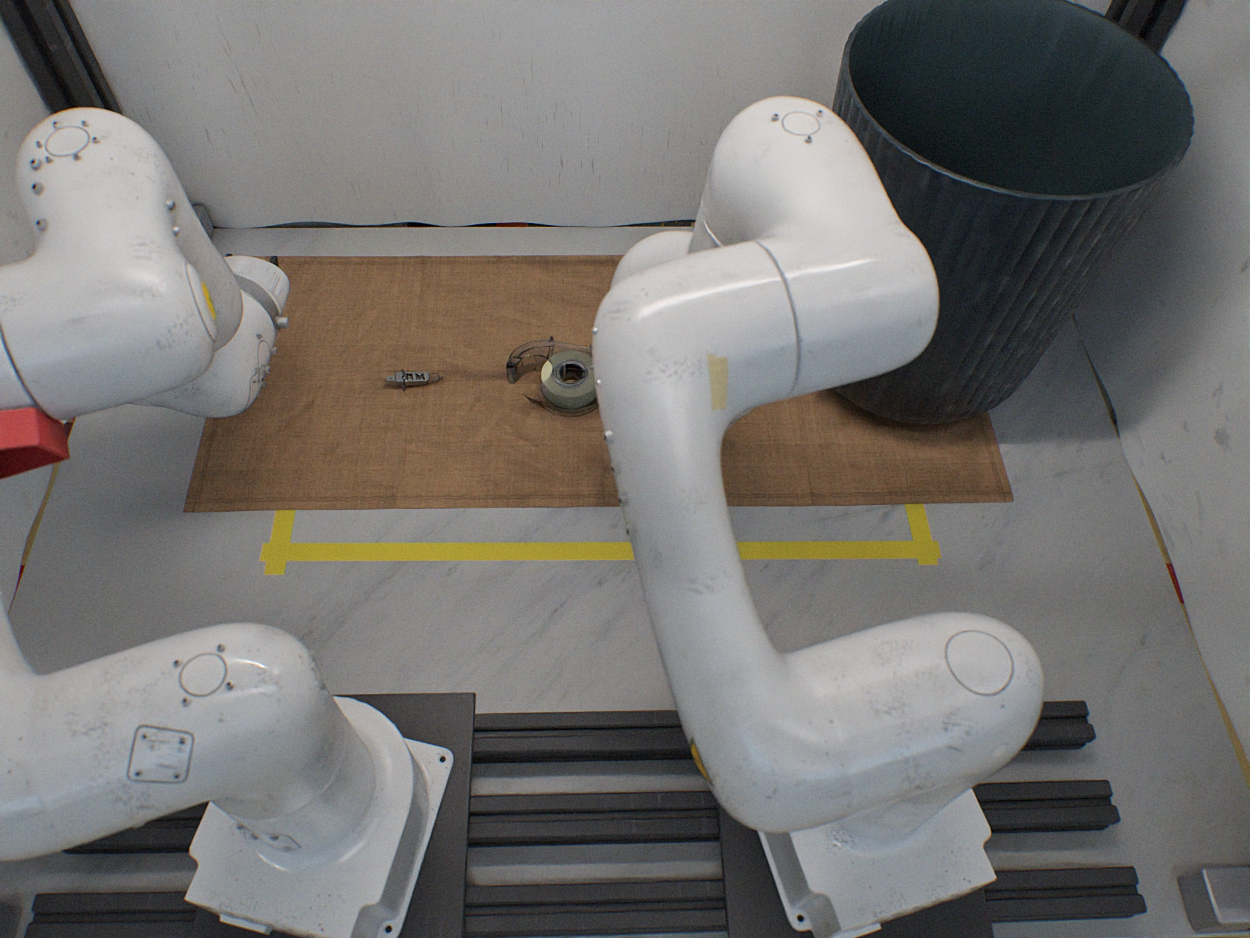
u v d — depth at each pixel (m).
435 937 0.623
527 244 1.023
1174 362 0.819
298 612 0.786
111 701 0.418
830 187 0.461
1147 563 0.829
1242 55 0.726
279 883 0.570
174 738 0.417
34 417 0.450
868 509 0.852
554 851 0.689
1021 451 0.890
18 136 0.813
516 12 0.834
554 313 0.969
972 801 0.606
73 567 0.803
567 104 0.910
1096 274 0.727
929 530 0.841
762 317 0.431
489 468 0.865
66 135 0.476
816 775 0.416
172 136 0.930
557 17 0.835
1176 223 0.811
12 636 0.457
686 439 0.420
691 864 0.686
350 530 0.828
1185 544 0.811
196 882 0.569
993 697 0.433
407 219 1.034
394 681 0.755
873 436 0.895
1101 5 0.845
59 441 0.474
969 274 0.693
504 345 0.945
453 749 0.691
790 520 0.844
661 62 0.879
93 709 0.416
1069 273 0.694
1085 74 0.773
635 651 0.774
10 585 0.783
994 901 0.648
